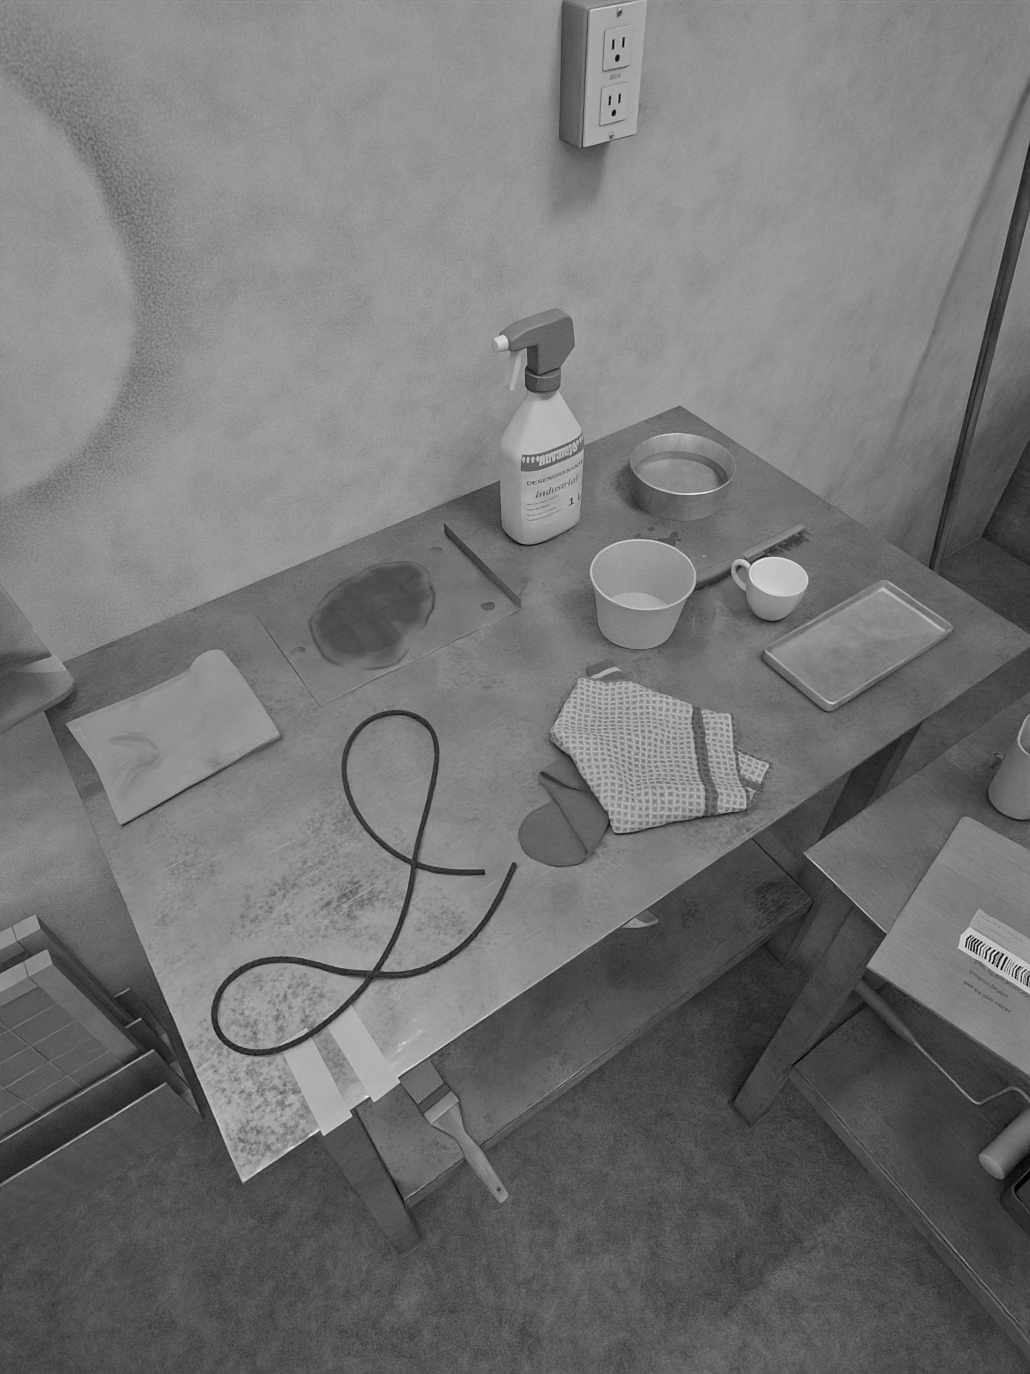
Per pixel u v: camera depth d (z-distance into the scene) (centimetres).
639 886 77.5
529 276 101.2
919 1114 115.5
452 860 79.6
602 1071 148.3
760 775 84.9
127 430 85.6
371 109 79.8
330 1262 130.8
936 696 91.5
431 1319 126.0
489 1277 129.2
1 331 74.1
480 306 99.9
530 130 90.0
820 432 158.6
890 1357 122.3
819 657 94.9
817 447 161.3
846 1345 123.3
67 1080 128.0
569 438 100.1
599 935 74.5
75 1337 125.3
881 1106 116.2
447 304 97.3
